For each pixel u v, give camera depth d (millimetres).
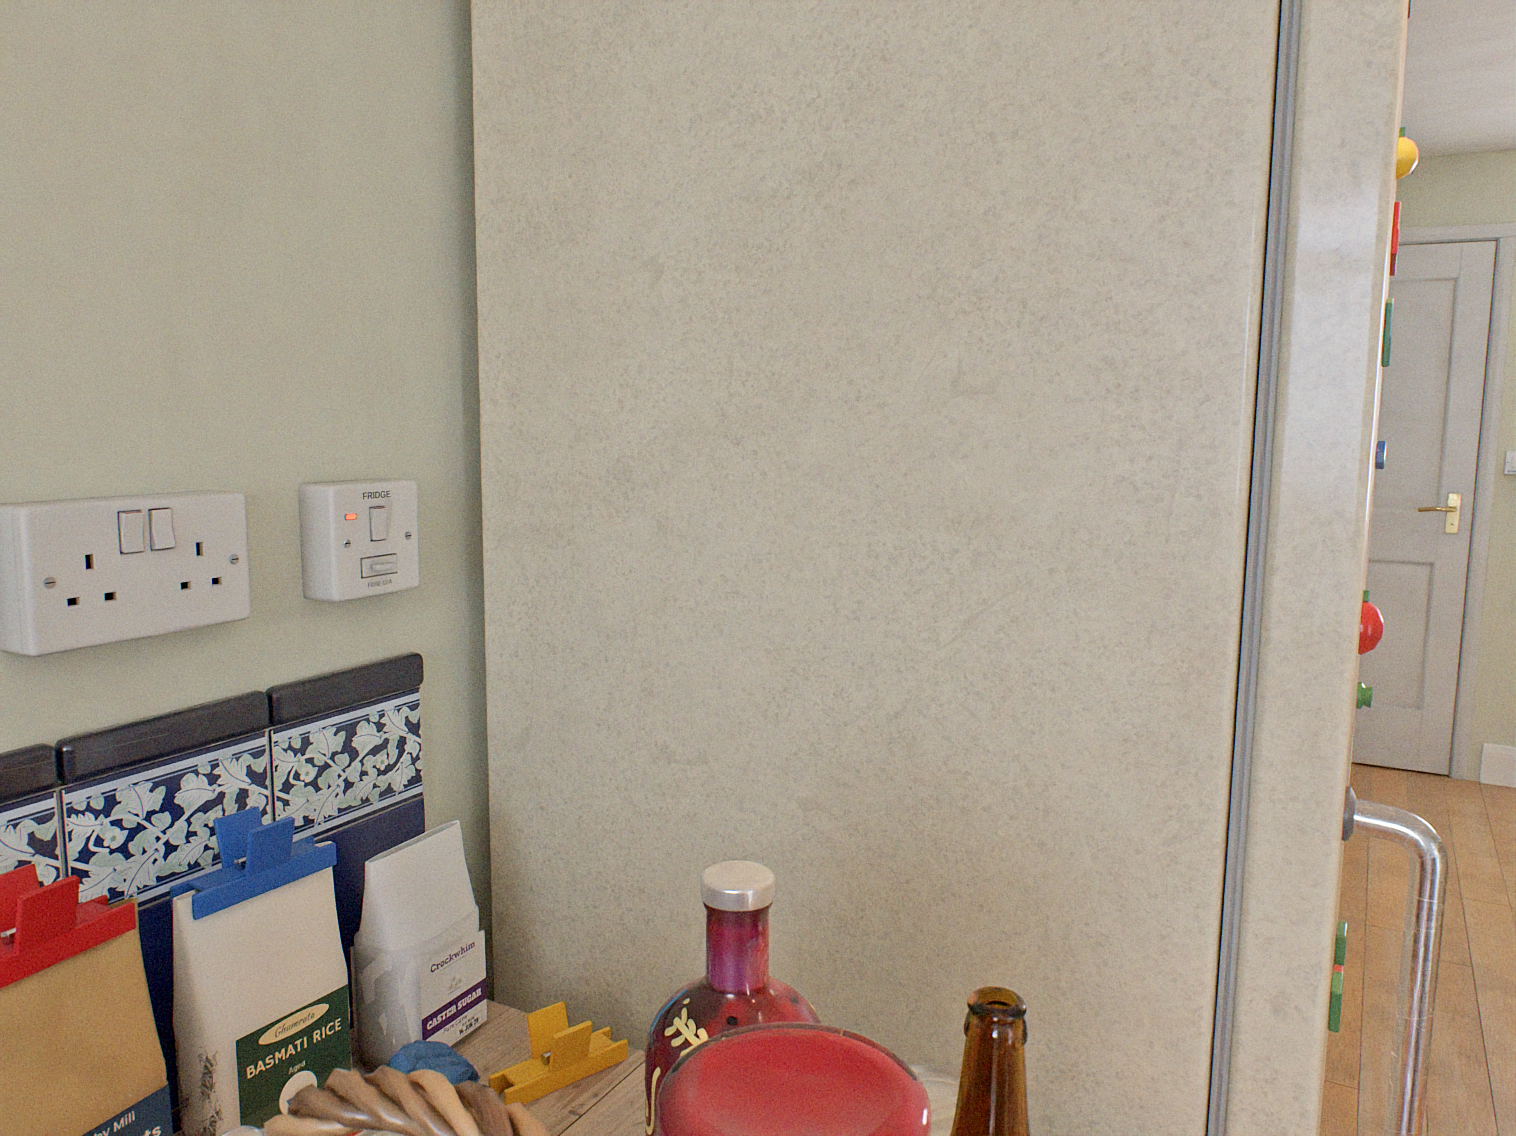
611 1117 794
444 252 947
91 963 629
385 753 917
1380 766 4461
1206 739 701
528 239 906
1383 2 614
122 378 713
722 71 808
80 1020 616
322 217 837
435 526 961
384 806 920
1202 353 677
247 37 772
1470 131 3760
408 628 942
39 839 678
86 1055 614
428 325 937
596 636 918
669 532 873
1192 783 708
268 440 810
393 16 881
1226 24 651
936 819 794
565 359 902
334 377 857
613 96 853
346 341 865
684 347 848
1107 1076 755
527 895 985
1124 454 706
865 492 792
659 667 892
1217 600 689
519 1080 810
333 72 836
